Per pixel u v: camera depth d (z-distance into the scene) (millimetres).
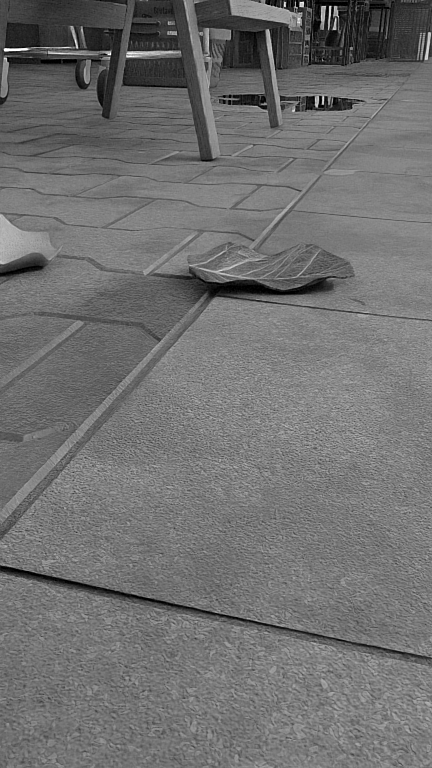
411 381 428
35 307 526
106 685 221
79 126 1610
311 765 199
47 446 348
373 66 6650
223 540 287
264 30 1586
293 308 539
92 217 797
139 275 603
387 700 219
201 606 254
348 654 236
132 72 3018
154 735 206
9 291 558
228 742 205
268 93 1635
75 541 283
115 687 221
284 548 284
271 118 1654
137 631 242
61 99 2298
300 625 247
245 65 5453
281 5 5077
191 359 447
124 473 328
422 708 217
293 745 205
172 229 752
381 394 412
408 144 1456
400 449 356
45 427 364
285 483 326
